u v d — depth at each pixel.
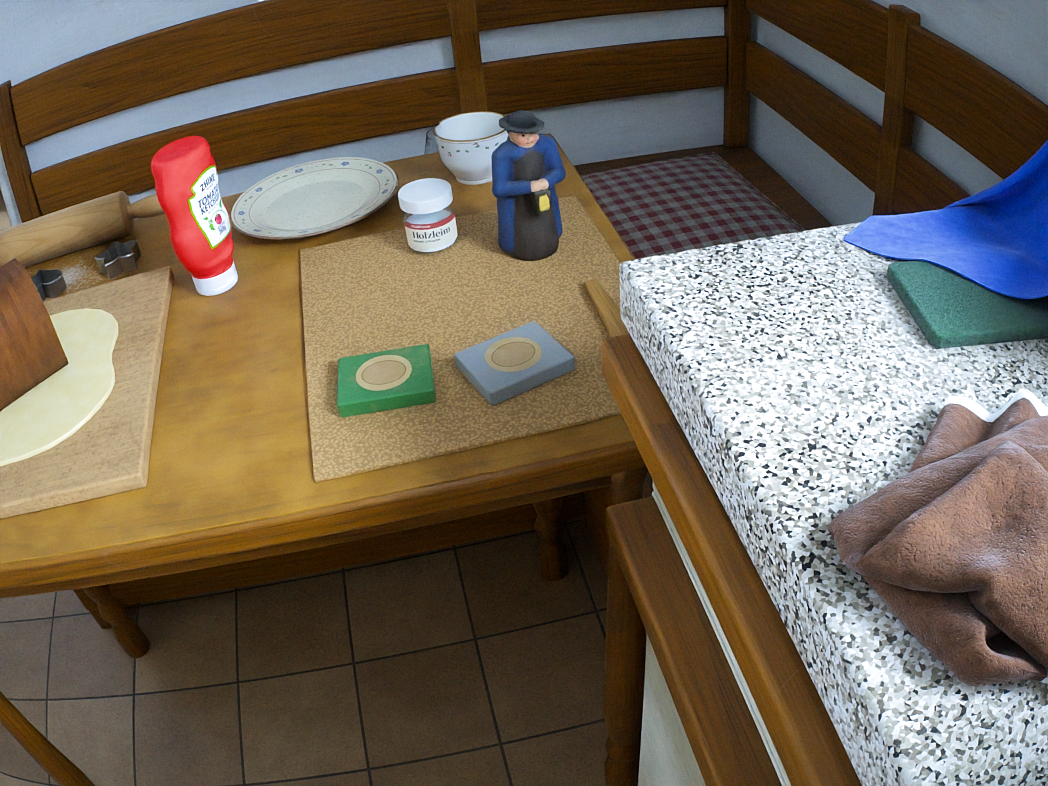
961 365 0.385
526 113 0.729
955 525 0.268
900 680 0.261
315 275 0.816
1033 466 0.271
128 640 1.307
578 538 1.499
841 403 0.372
